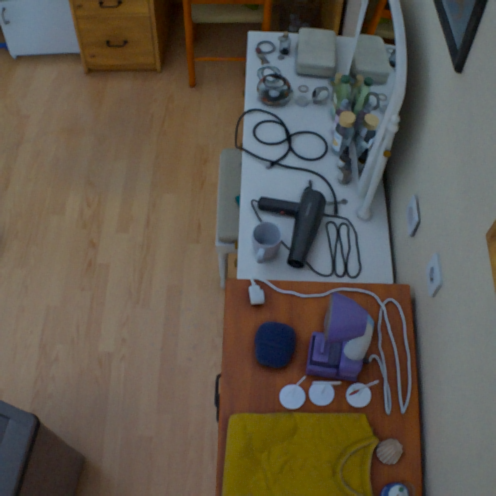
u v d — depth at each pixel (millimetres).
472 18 1090
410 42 1642
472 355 1126
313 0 3449
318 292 1548
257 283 1557
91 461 2183
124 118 3026
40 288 2544
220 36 3353
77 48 3185
